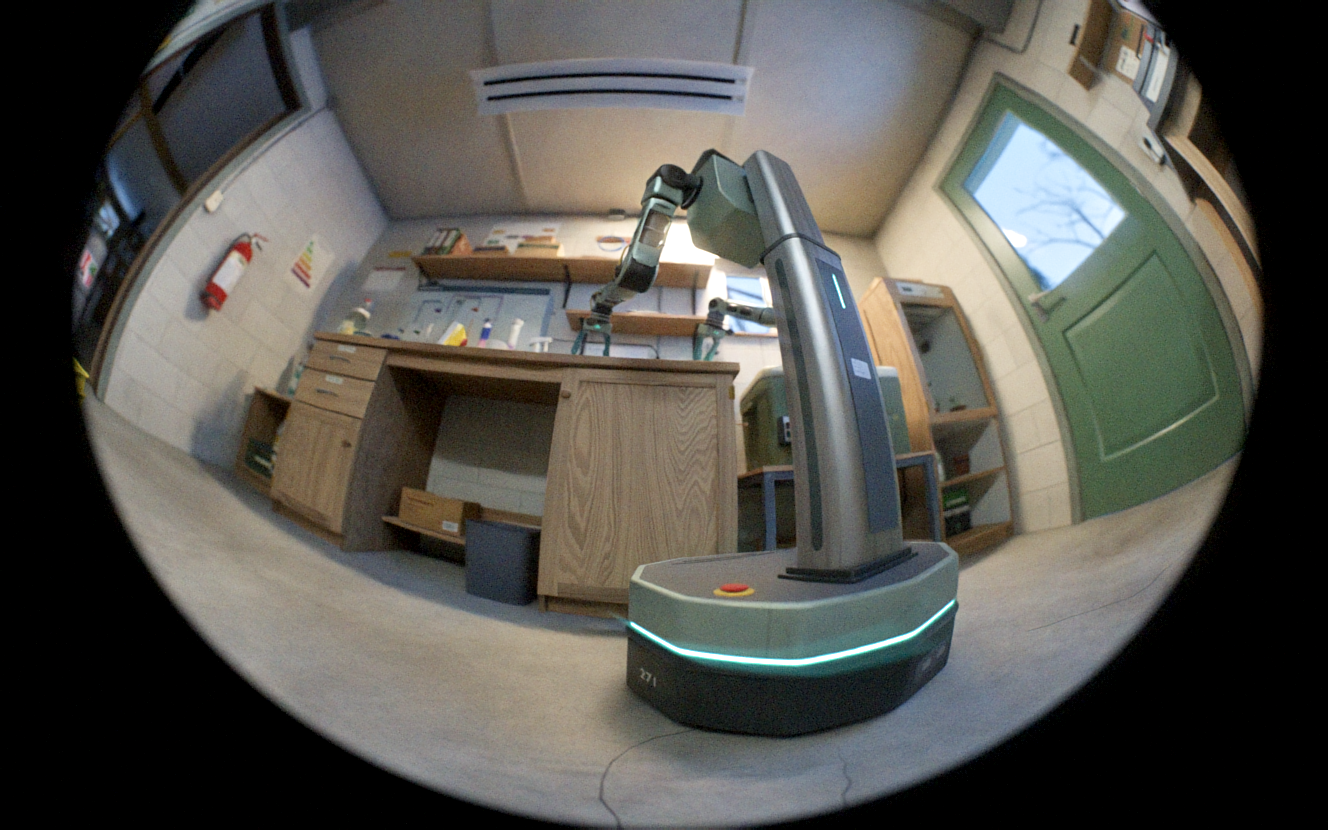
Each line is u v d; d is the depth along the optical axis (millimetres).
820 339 525
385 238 2123
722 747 121
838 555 337
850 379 487
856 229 2335
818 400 478
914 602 221
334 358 1008
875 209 2148
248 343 1021
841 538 349
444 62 1251
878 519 367
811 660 197
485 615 534
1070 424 730
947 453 1389
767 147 1817
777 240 687
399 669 177
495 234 2157
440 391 1426
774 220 745
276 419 1122
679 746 128
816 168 1914
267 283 1152
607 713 207
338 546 638
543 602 662
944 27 920
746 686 193
